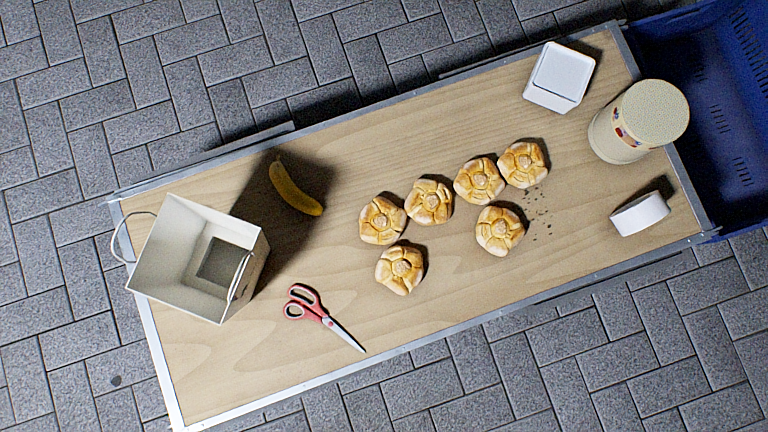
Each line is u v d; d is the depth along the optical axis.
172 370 1.038
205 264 1.066
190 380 1.035
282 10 1.518
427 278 1.067
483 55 1.497
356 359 1.042
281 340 1.048
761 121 1.420
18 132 1.462
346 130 1.115
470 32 1.508
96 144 1.457
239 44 1.502
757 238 1.416
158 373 1.035
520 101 1.126
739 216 1.415
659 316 1.386
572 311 1.389
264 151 1.107
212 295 0.986
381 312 1.057
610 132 1.021
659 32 1.389
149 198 1.091
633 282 1.400
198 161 1.140
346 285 1.065
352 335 1.049
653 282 1.401
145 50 1.499
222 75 1.487
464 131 1.115
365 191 1.095
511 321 1.383
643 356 1.370
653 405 1.352
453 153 1.108
